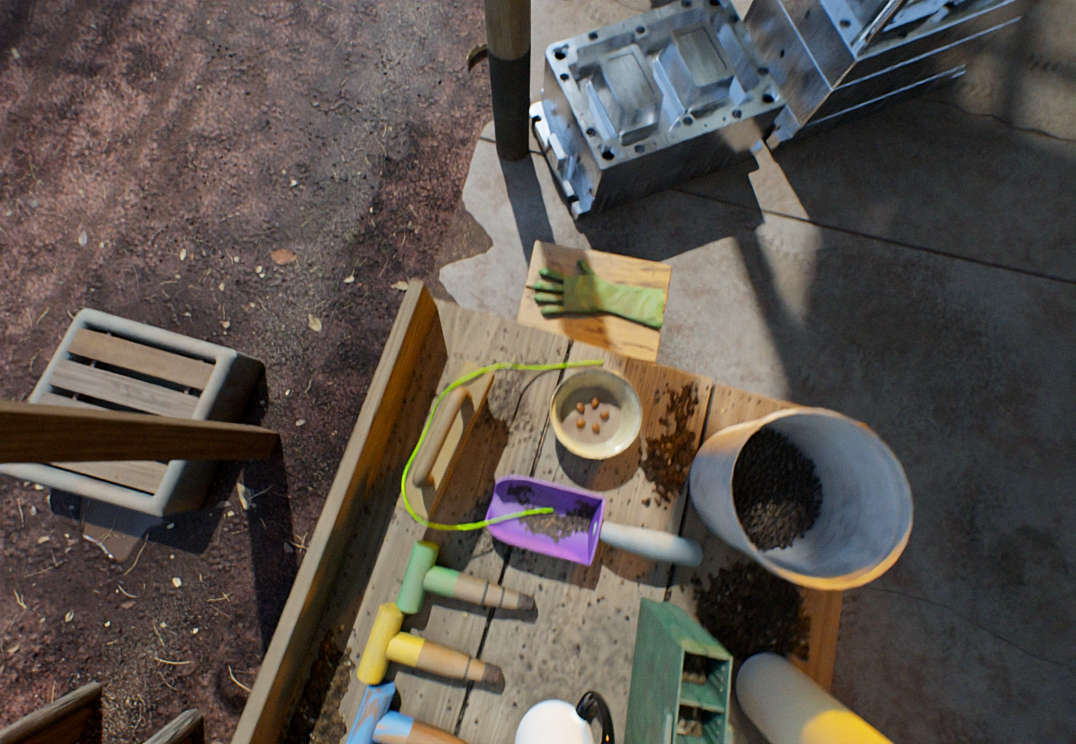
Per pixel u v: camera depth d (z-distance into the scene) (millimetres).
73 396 1055
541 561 462
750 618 449
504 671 443
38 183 1228
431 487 411
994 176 1240
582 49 1081
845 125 1272
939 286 1180
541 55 1317
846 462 424
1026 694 1000
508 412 491
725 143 1113
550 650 447
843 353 1145
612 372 460
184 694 995
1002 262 1193
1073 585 1043
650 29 1102
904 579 1042
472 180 1238
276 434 1087
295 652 405
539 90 1294
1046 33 1323
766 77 1059
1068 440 1104
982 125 1269
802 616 451
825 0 1022
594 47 1089
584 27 1335
